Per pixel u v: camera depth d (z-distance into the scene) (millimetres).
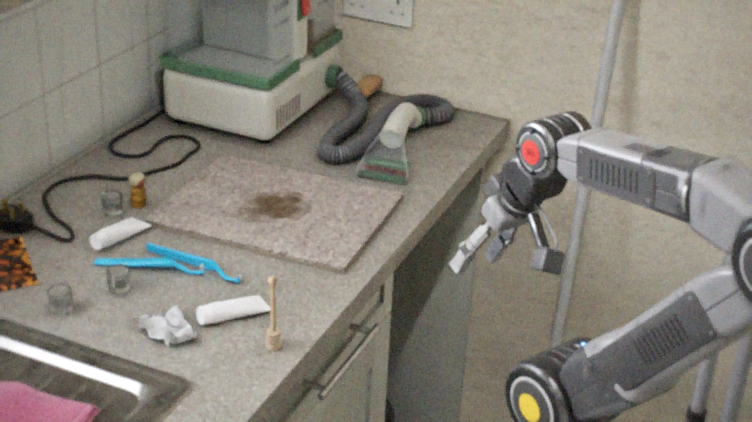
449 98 2271
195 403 1431
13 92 1814
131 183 1833
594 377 1105
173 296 1637
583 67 2130
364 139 2052
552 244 2320
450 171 2026
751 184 945
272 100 2031
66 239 1747
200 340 1548
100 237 1720
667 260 2232
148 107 2185
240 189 1908
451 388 2564
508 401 1217
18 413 1378
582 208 2135
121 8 2029
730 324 955
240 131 2074
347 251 1751
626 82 2109
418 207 1905
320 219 1833
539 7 2114
